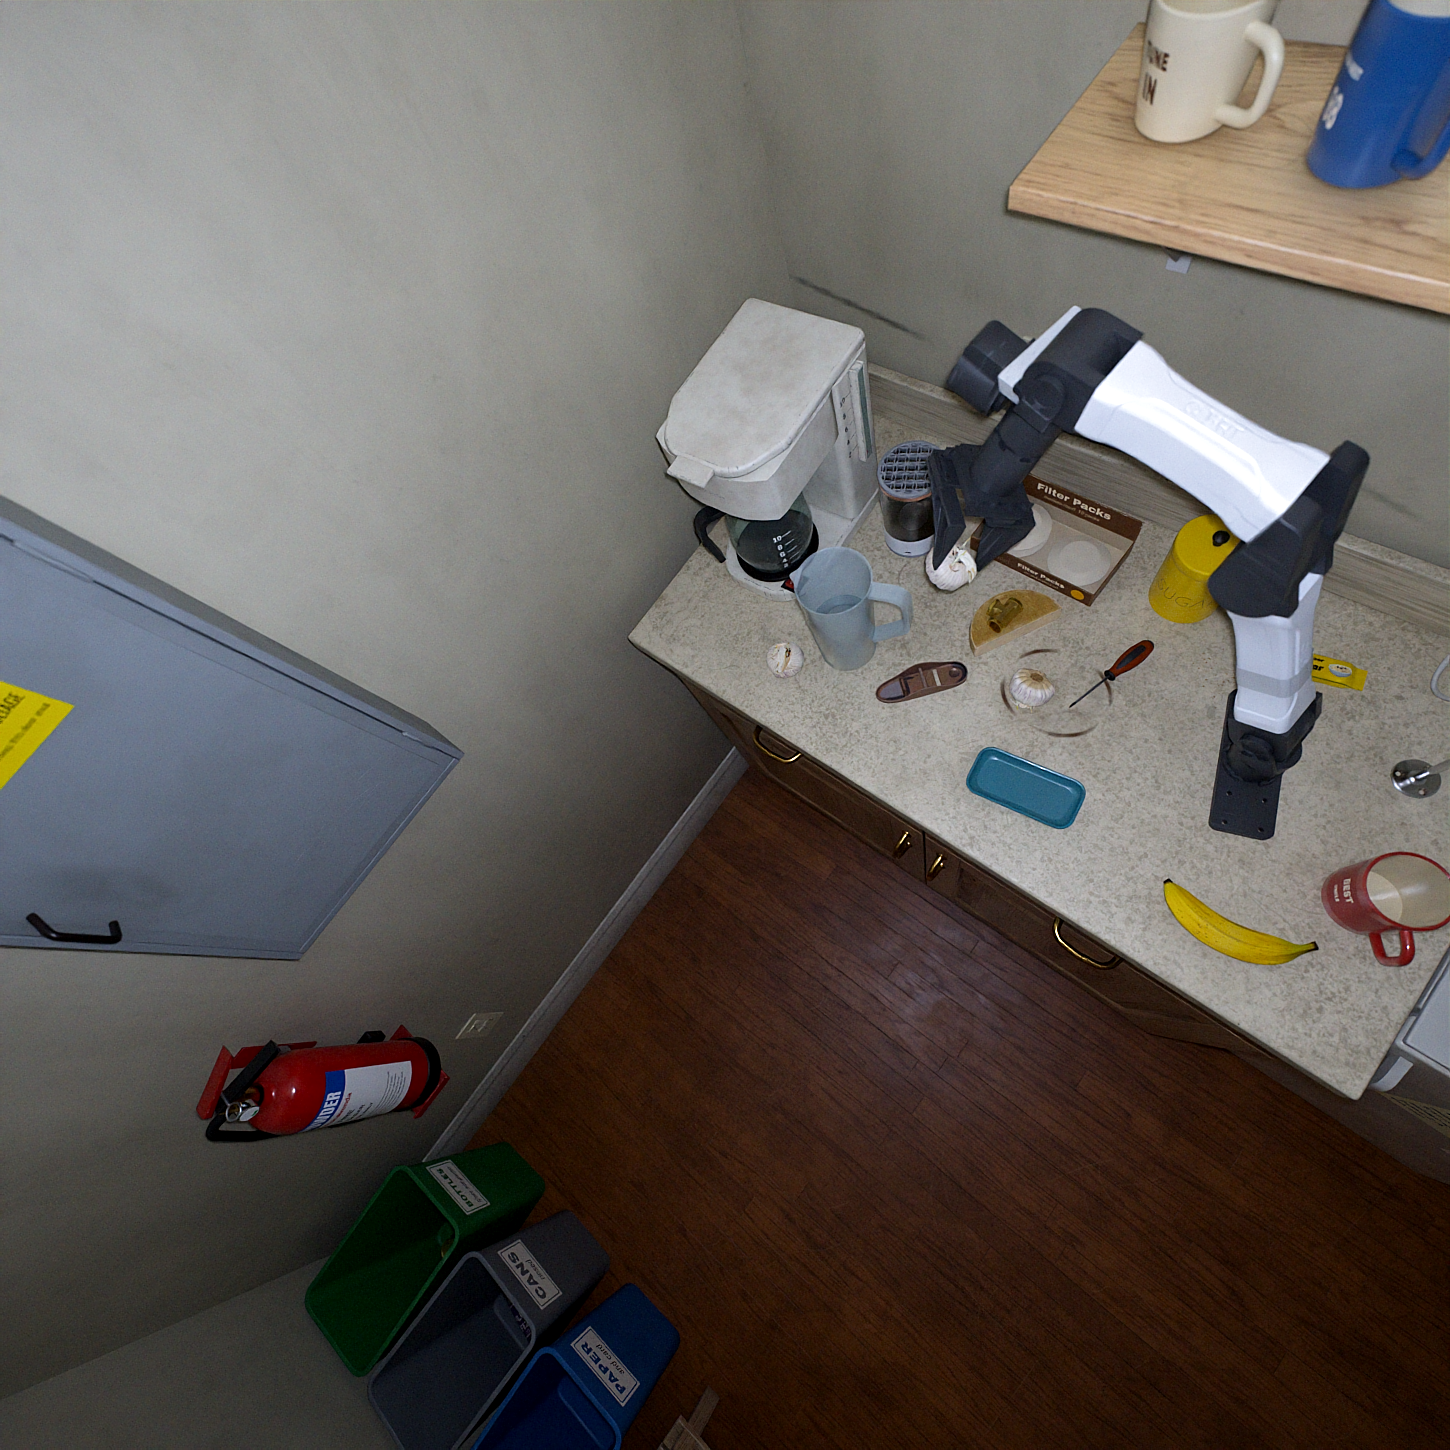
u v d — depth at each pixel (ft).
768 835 6.435
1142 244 2.458
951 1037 5.550
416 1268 5.640
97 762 2.022
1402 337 2.217
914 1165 5.342
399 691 3.104
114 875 2.234
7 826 1.931
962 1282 5.044
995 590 3.452
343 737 2.632
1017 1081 5.346
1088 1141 5.119
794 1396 5.079
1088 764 3.089
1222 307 2.470
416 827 3.649
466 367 2.567
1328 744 2.881
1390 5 1.378
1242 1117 4.942
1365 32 1.438
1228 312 2.471
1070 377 1.883
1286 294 2.315
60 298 1.699
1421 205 1.578
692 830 6.444
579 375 2.962
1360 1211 4.636
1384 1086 2.820
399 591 2.840
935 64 2.384
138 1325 4.045
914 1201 5.270
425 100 2.052
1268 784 2.859
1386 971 2.601
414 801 3.106
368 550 2.646
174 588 2.188
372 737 2.737
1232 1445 4.441
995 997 5.562
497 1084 6.059
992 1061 5.429
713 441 2.826
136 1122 3.239
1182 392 1.834
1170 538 3.315
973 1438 4.762
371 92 1.947
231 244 1.888
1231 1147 4.905
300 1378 4.504
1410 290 1.552
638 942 6.426
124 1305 3.856
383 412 2.424
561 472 3.159
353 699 2.586
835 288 3.506
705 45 2.625
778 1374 5.144
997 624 3.214
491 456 2.841
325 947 3.596
